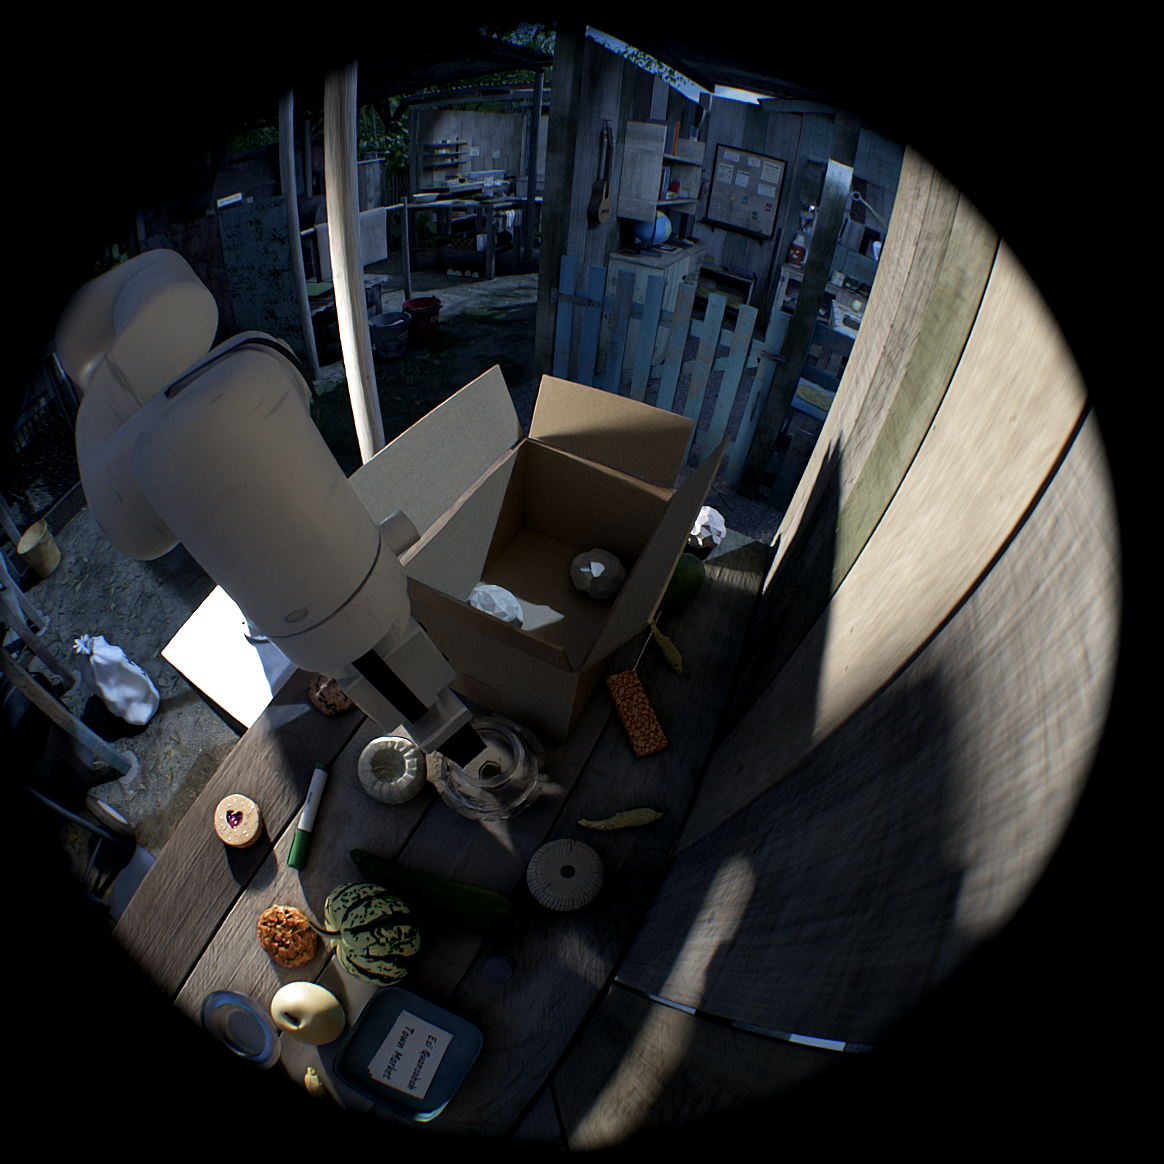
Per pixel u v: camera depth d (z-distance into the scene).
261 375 0.144
